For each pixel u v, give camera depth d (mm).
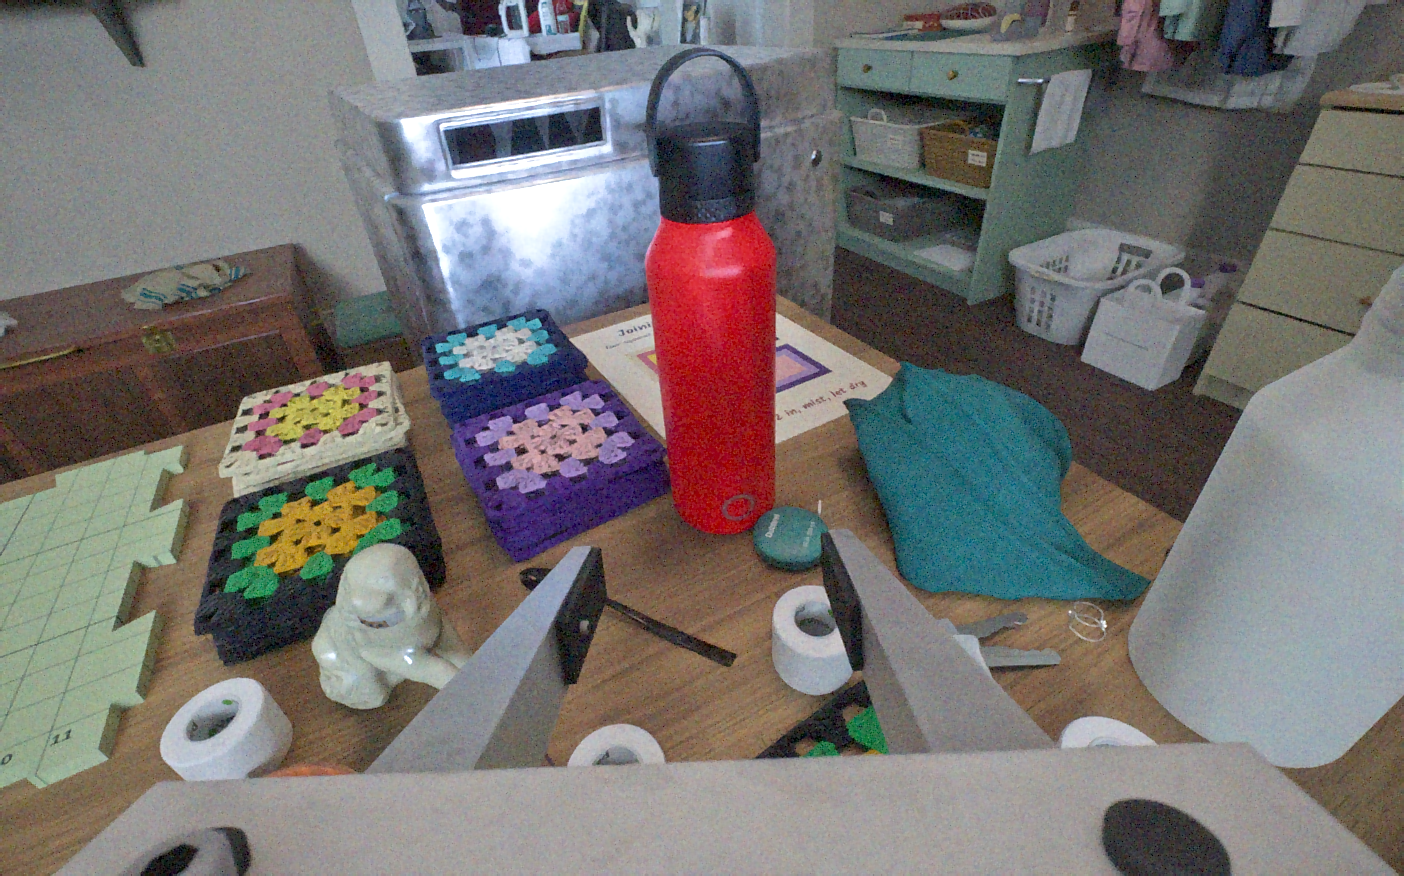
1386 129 1283
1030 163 2126
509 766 85
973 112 2510
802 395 554
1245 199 1894
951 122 2189
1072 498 426
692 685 332
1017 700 312
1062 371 1927
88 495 495
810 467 473
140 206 1799
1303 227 1446
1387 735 286
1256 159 1841
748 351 343
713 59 1012
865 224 2780
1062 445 431
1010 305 2321
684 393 360
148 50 1658
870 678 103
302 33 1785
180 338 1556
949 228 2771
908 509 382
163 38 1660
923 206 2590
